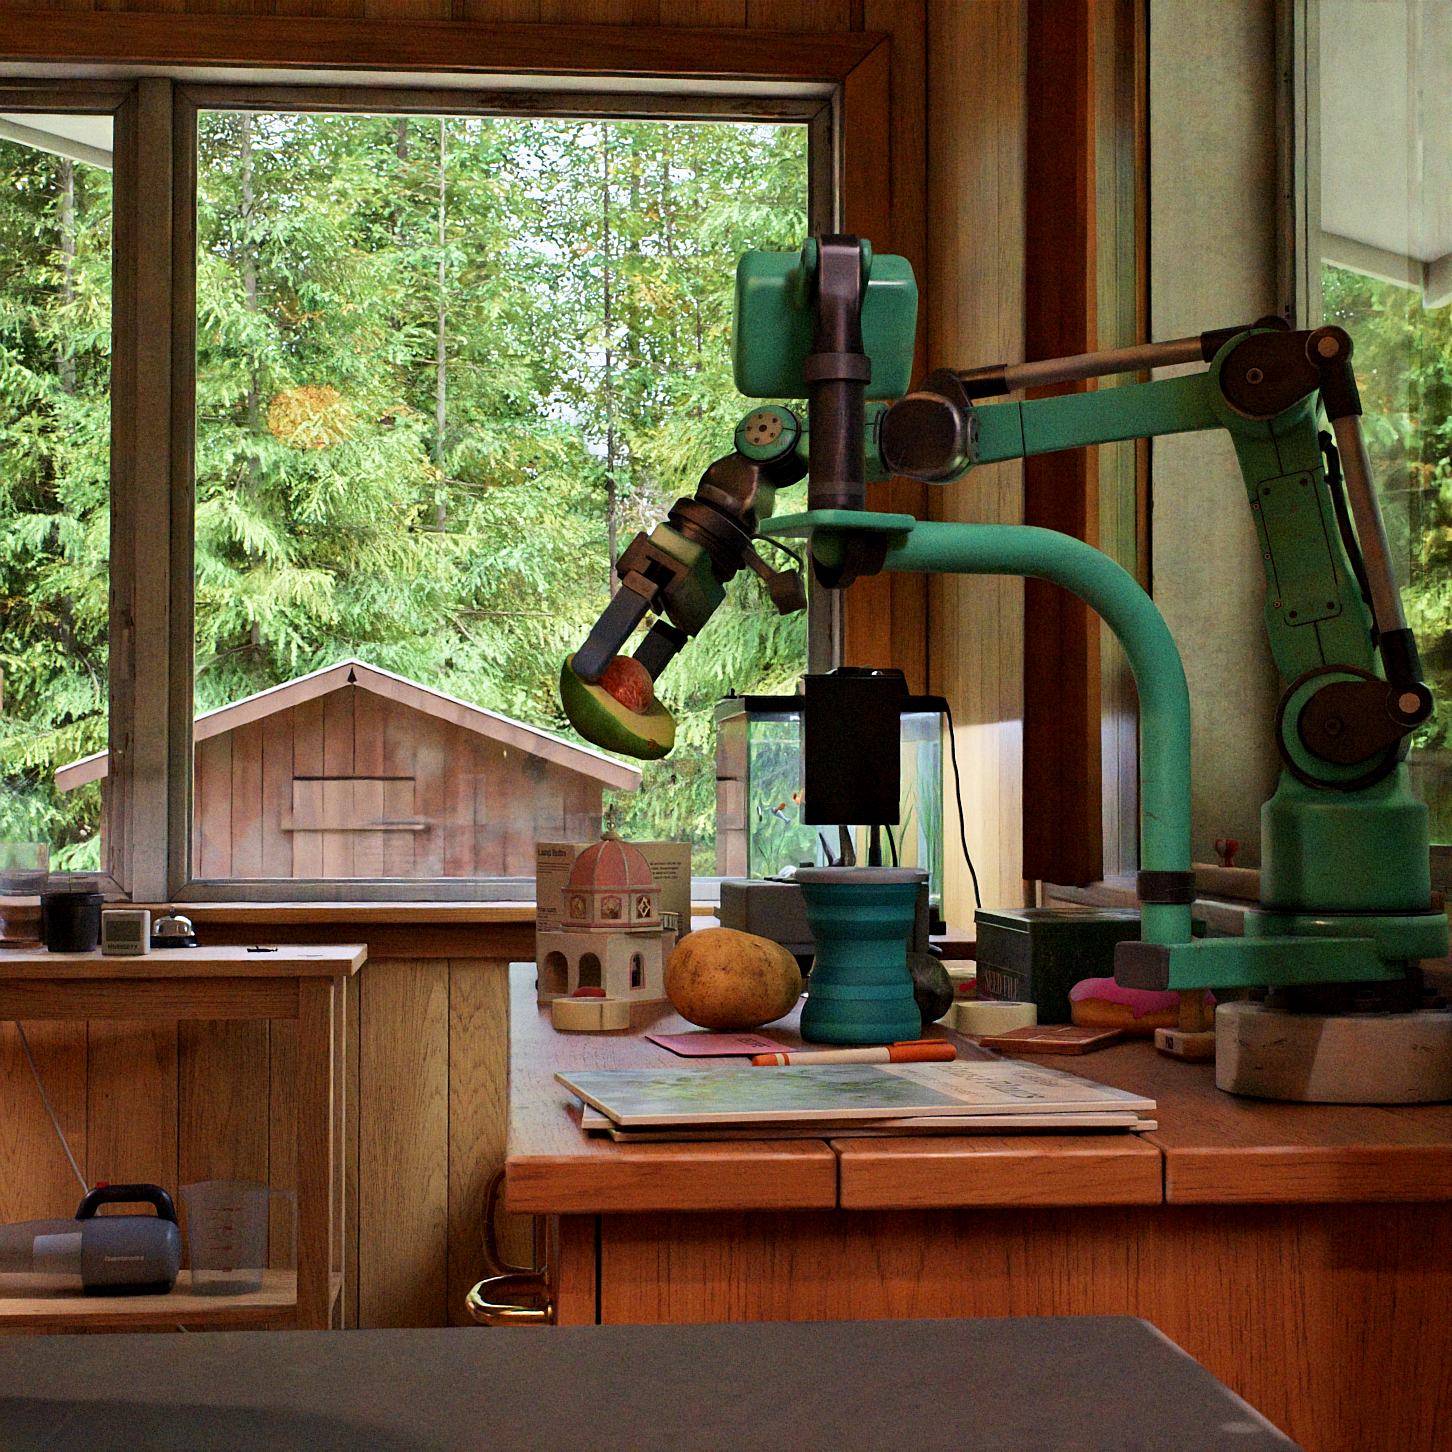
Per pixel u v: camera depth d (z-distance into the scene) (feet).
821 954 5.745
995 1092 4.328
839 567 4.224
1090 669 8.362
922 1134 4.148
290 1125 12.898
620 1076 4.569
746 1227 4.015
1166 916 4.402
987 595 11.613
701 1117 4.045
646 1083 4.460
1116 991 5.783
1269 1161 4.027
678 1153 3.953
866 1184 3.968
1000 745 11.300
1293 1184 4.029
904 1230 4.037
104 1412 1.256
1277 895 4.723
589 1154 3.941
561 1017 6.008
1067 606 8.462
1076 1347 1.403
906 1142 4.073
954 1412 1.256
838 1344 1.411
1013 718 11.010
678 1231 4.005
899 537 4.232
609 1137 4.130
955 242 12.486
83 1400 1.281
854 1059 5.102
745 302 4.311
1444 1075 4.583
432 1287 12.937
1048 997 6.155
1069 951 6.165
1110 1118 4.138
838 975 5.695
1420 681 4.580
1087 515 8.371
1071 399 5.015
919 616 13.267
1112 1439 1.204
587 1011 5.982
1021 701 10.472
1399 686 4.585
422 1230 12.941
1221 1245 4.082
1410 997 4.681
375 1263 12.915
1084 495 8.301
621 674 5.014
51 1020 11.560
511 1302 12.972
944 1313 4.039
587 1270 3.997
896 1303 4.032
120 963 11.495
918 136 13.342
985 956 6.663
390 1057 12.952
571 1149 3.992
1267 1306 4.086
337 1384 1.315
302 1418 1.244
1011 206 11.089
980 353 11.805
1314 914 4.638
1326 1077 4.561
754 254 4.357
